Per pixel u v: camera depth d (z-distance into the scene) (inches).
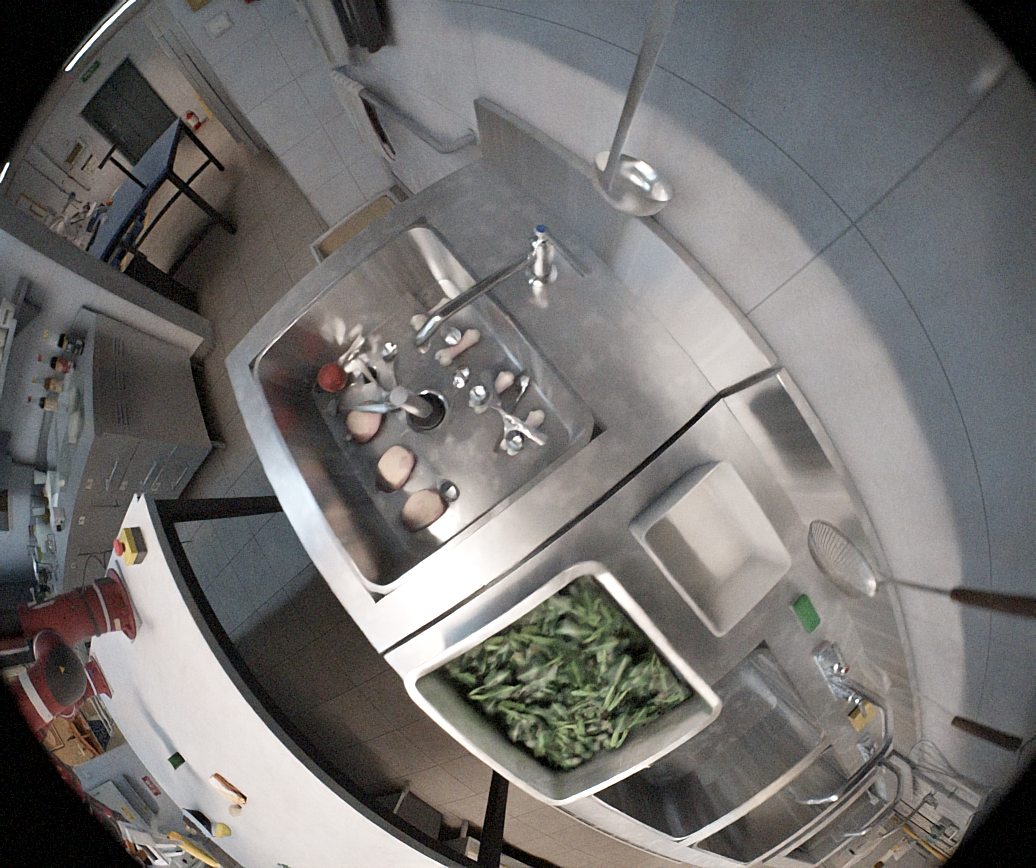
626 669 15.42
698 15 4.85
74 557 18.92
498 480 27.11
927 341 6.43
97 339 22.65
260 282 58.17
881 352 8.65
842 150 5.37
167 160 29.54
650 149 11.95
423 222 22.68
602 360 20.36
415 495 25.86
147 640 13.79
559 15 7.98
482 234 21.70
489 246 21.54
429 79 19.42
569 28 8.46
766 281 12.15
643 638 17.85
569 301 20.91
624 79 9.50
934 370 6.59
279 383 23.09
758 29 4.02
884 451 10.59
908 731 10.71
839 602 17.84
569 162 16.00
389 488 26.13
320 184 47.88
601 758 14.82
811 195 7.56
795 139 6.47
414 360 28.53
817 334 11.31
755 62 5.18
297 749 14.17
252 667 45.59
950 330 5.32
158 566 15.26
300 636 47.59
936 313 5.61
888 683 9.90
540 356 20.36
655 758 13.03
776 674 18.34
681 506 19.01
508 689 15.85
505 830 40.14
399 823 14.12
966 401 5.57
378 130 34.53
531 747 15.80
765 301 12.96
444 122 24.37
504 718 15.93
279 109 28.45
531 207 22.06
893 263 6.30
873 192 5.43
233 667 15.37
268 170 64.65
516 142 18.02
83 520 20.82
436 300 29.35
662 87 8.66
